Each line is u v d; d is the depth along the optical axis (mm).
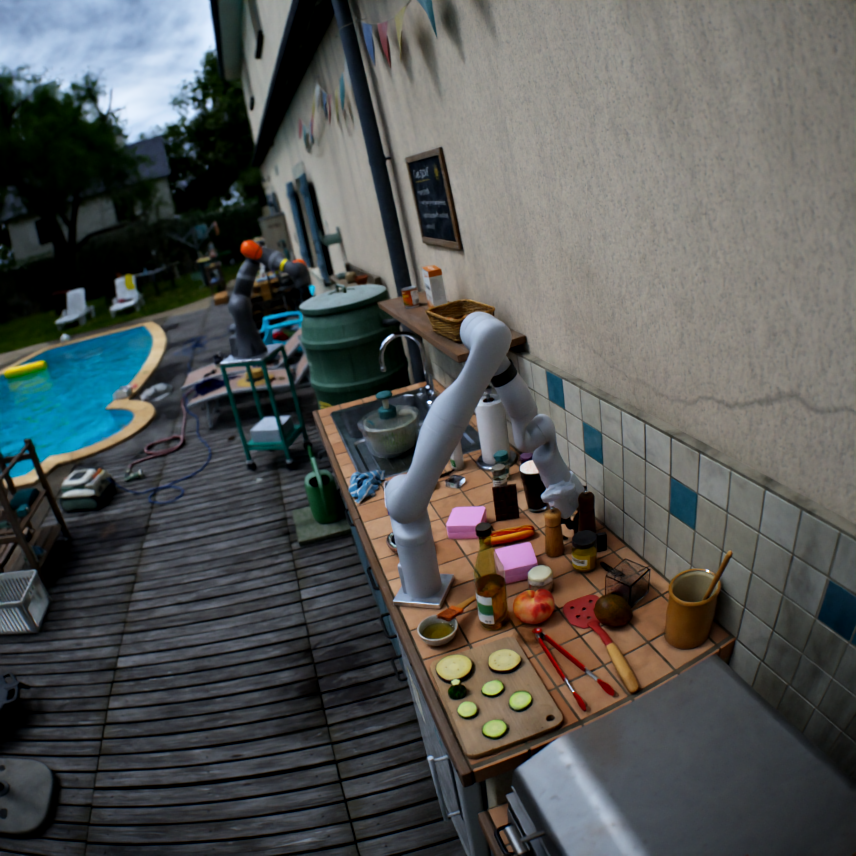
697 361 1005
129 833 1329
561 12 1147
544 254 1573
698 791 498
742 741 548
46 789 1467
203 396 5584
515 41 1390
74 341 12595
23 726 1889
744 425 883
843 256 603
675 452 1079
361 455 2305
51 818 1349
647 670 902
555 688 949
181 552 3402
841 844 201
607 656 984
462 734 880
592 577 1256
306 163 6058
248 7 8251
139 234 21687
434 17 1847
